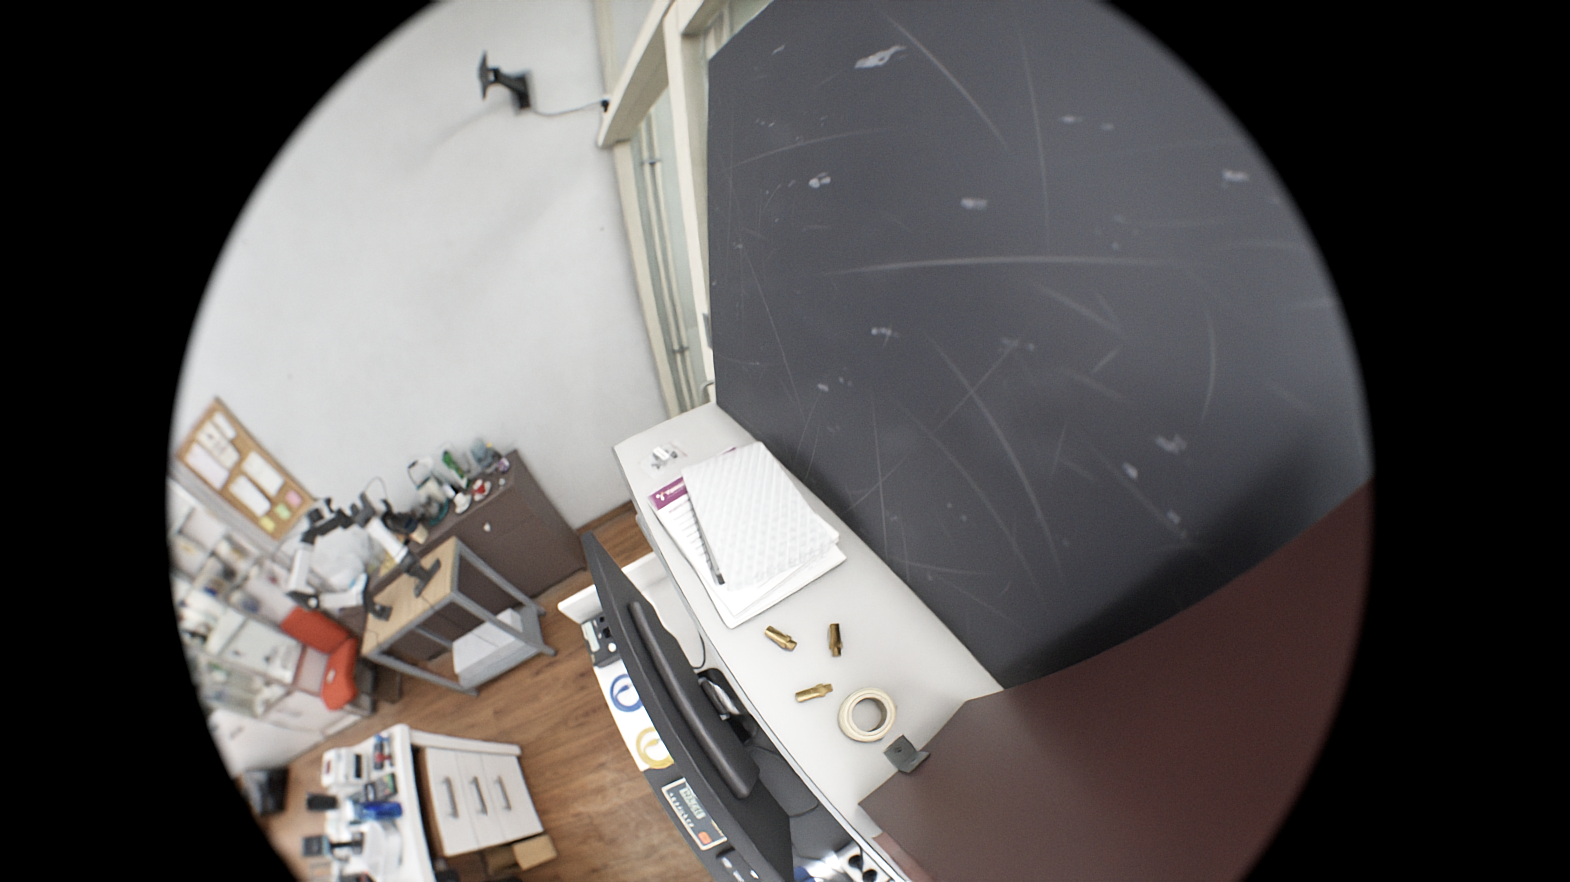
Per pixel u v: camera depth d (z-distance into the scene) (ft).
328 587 1.832
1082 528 0.444
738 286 1.146
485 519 3.379
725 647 0.964
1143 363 0.230
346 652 1.971
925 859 0.226
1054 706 0.334
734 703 2.001
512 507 3.623
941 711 0.758
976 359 0.540
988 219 0.334
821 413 1.101
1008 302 0.409
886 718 0.730
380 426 2.031
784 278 0.911
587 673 4.129
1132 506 0.325
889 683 0.849
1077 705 0.276
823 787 0.647
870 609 1.026
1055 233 0.250
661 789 1.546
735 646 0.966
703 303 1.877
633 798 2.846
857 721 0.779
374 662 3.025
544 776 2.808
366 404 1.718
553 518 4.777
